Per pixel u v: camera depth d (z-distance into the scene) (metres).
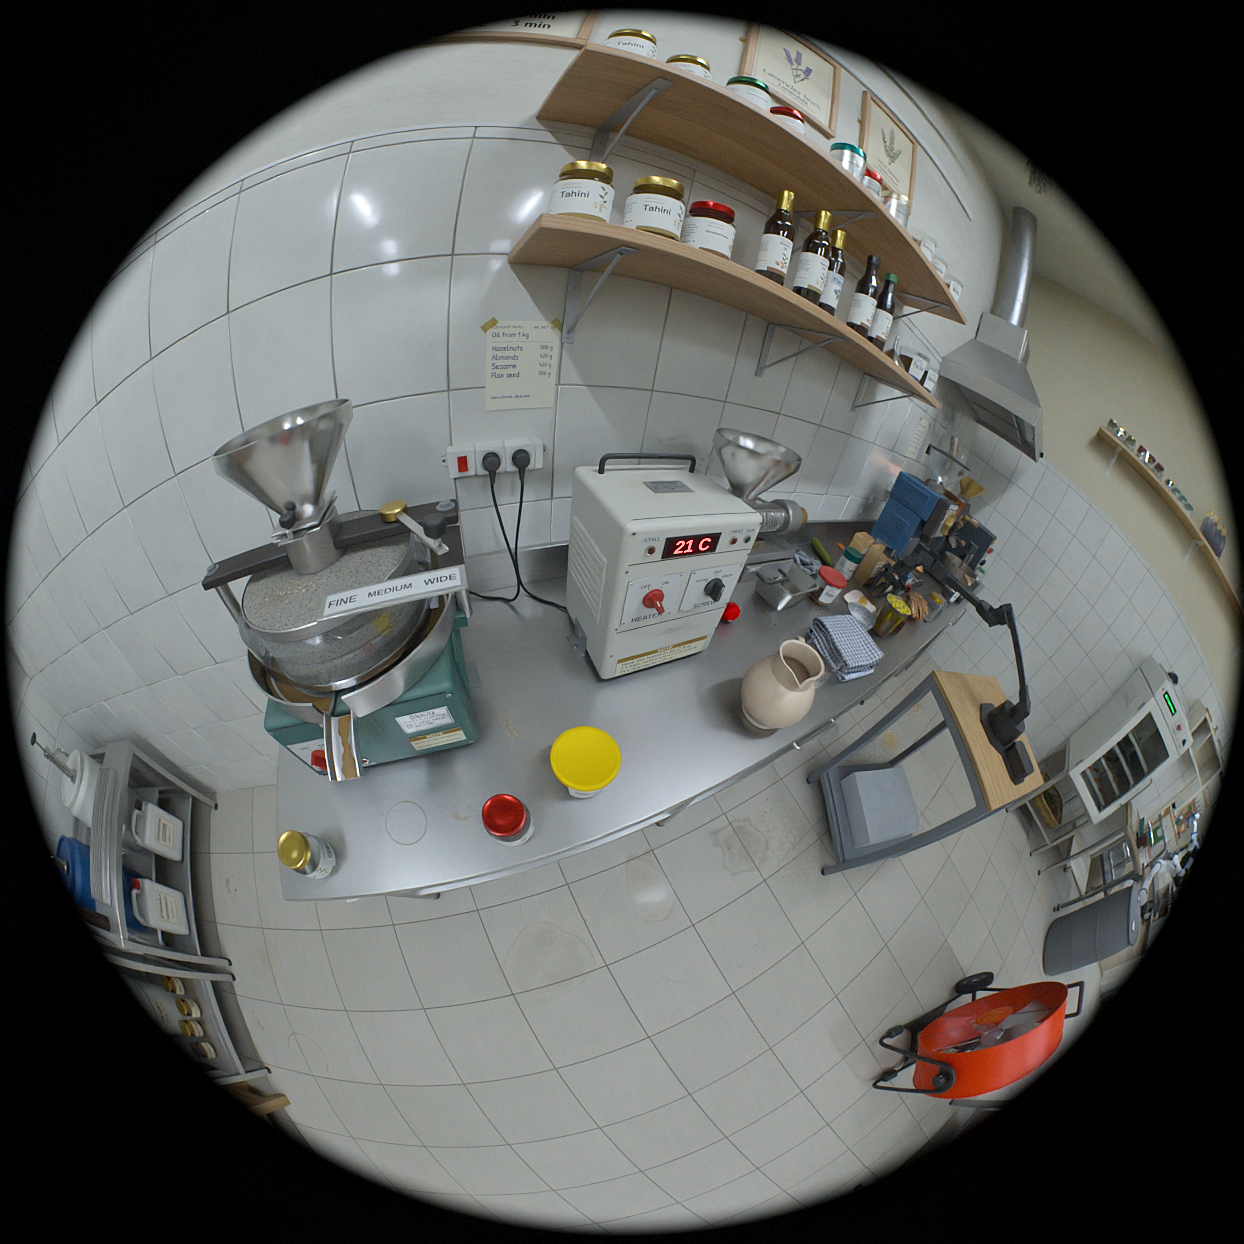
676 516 0.458
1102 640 0.757
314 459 0.234
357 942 0.621
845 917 0.895
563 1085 0.398
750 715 0.613
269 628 0.255
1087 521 0.767
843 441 0.957
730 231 0.266
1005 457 1.231
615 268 0.374
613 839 0.941
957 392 0.981
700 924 0.911
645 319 0.508
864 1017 0.526
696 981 0.748
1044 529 1.103
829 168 0.148
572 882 0.989
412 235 0.239
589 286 0.426
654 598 0.507
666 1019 0.635
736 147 0.171
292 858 0.257
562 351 0.507
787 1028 0.567
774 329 0.589
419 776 0.472
